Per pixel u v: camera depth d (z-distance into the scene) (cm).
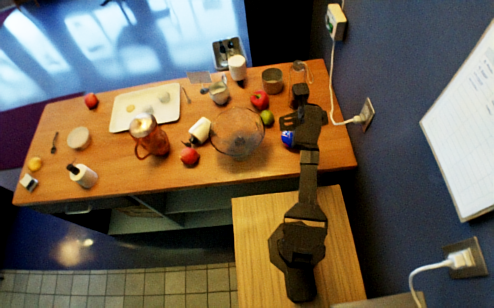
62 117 128.4
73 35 330.6
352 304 62.2
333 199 102.7
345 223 97.7
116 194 103.9
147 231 175.0
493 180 33.5
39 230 196.0
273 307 86.8
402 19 54.3
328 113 109.9
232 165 103.3
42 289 172.3
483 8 31.7
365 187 92.8
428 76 48.9
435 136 47.1
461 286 43.6
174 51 280.8
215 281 165.4
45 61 310.8
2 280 177.7
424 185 55.4
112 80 271.1
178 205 145.0
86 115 126.6
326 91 115.8
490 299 35.6
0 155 241.2
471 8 34.0
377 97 74.2
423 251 57.4
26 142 244.3
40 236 193.4
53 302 167.2
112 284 170.5
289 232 55.5
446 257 47.9
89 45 311.5
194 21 304.6
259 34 144.2
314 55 143.9
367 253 96.6
